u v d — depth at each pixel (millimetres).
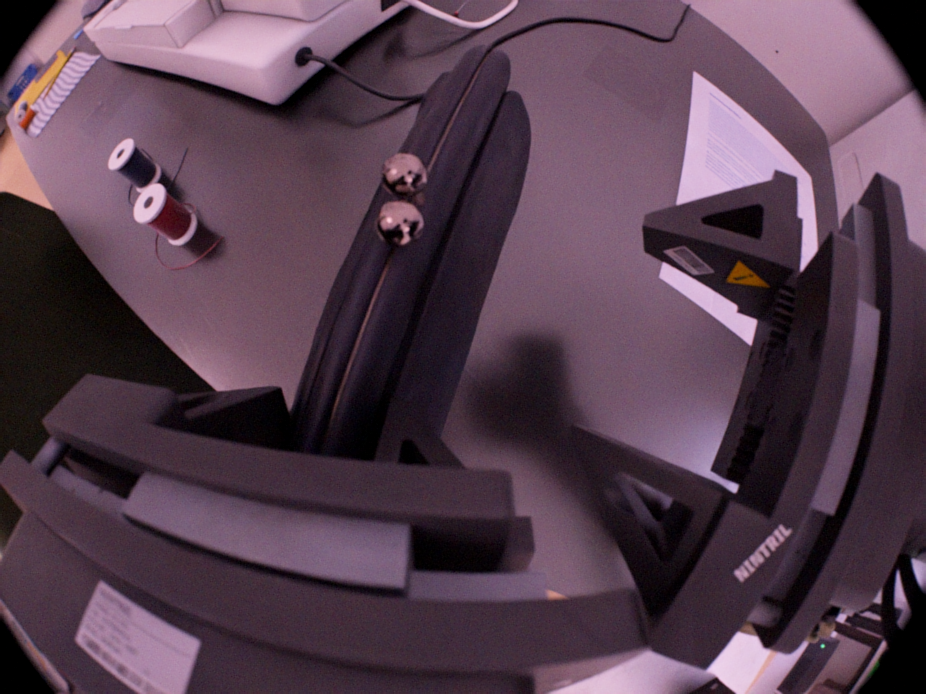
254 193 203
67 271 237
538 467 199
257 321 195
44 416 140
